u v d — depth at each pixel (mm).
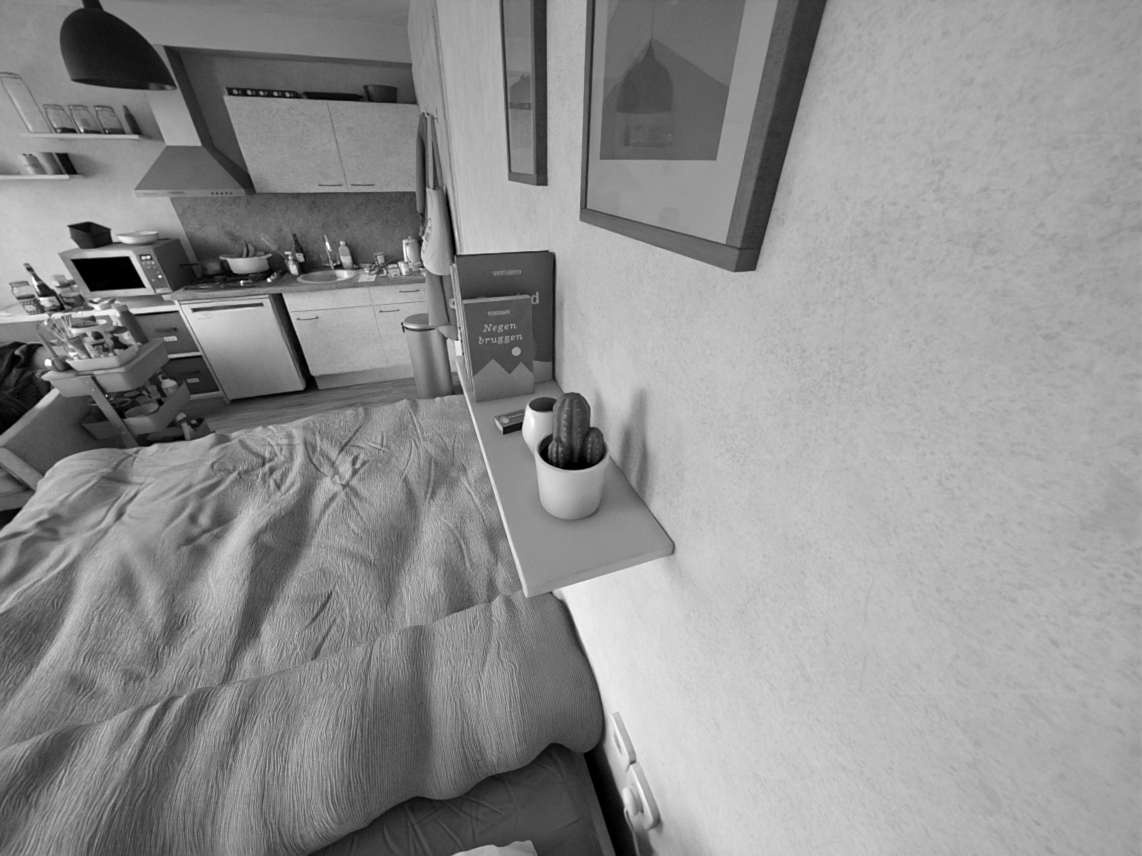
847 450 243
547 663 902
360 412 1948
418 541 1331
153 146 2752
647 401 466
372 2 2276
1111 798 160
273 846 691
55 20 2349
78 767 742
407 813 823
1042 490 165
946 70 170
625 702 734
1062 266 149
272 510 1390
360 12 2434
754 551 337
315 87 2863
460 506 1437
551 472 450
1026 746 183
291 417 3101
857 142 208
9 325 2520
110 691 931
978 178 167
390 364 3514
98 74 1552
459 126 1383
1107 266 139
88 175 2721
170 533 1306
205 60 2626
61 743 773
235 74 2703
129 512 1406
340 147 2821
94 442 2236
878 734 255
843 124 213
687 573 447
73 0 2258
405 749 780
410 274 3308
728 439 344
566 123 547
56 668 966
